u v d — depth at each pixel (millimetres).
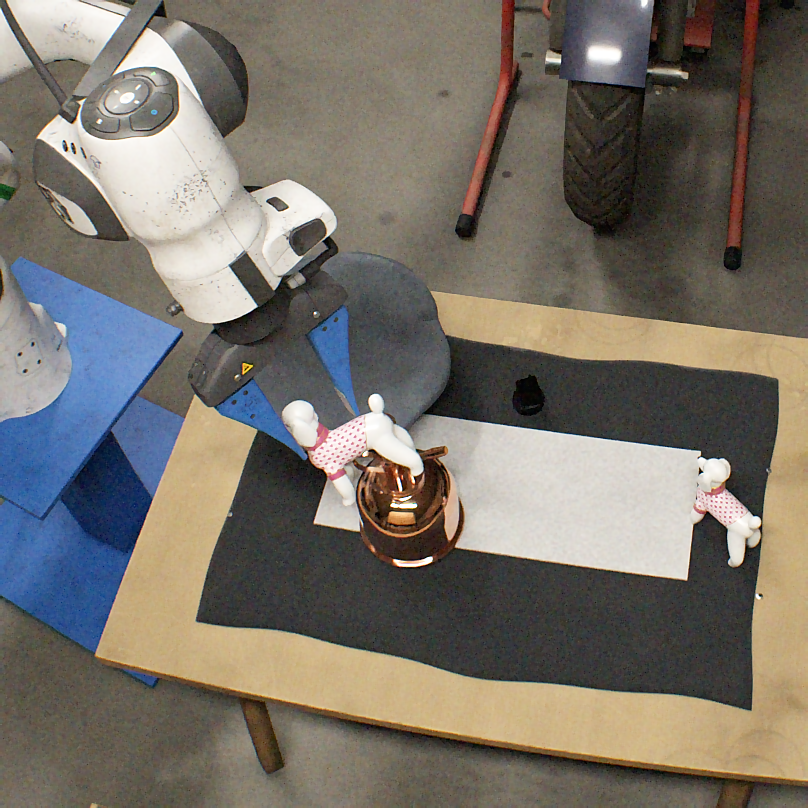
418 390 1239
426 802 1528
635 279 2185
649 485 1255
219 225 729
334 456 943
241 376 826
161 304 2113
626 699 1095
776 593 1175
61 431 1405
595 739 1066
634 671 1112
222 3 2748
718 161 2405
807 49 2668
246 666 1100
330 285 860
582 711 1086
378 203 2301
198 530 1201
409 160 2384
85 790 1499
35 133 2427
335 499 1231
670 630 1144
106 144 664
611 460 1275
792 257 2232
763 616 1157
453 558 1193
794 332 2110
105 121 667
